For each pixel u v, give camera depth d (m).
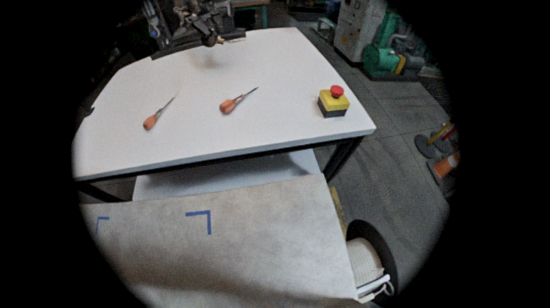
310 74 0.556
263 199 0.310
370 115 1.468
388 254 0.373
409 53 1.553
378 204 1.009
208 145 0.408
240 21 2.317
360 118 0.430
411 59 1.541
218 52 0.715
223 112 0.450
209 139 0.418
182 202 0.313
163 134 0.442
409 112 1.482
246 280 0.232
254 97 0.498
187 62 0.692
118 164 0.394
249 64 0.618
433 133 1.279
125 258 0.242
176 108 0.501
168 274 0.234
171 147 0.413
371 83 1.767
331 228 0.271
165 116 0.485
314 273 0.232
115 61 3.344
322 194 0.307
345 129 0.410
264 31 0.848
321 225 0.275
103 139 0.462
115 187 1.192
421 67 1.613
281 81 0.538
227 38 0.791
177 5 4.400
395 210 0.967
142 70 0.732
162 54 0.771
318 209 0.292
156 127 0.461
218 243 0.268
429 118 1.428
